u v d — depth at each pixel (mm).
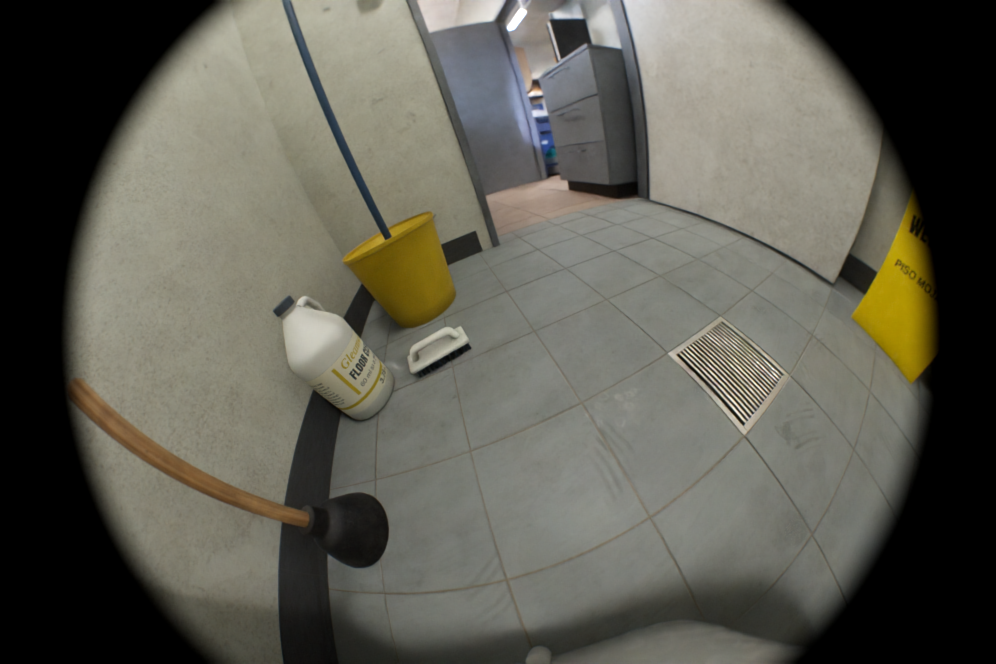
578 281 575
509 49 1202
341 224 668
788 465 130
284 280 401
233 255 247
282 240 409
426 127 556
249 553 103
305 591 132
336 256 692
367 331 718
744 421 209
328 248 646
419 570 202
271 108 286
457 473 306
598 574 160
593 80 634
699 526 152
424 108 508
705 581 101
